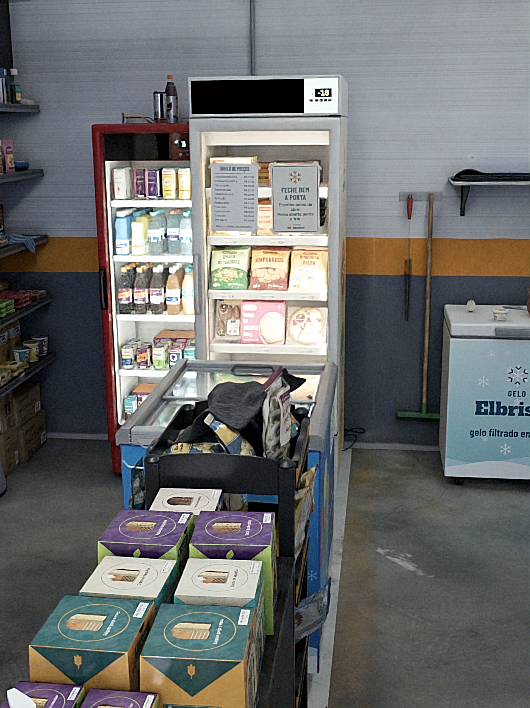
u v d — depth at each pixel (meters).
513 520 4.257
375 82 4.720
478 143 4.728
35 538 4.121
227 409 2.127
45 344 5.225
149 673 1.369
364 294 4.995
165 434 2.217
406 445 5.173
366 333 5.046
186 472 2.046
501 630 3.337
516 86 4.638
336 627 3.369
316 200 3.993
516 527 4.183
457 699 2.941
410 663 3.140
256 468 2.022
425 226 4.865
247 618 1.465
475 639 3.281
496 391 4.463
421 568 3.808
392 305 4.990
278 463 2.024
